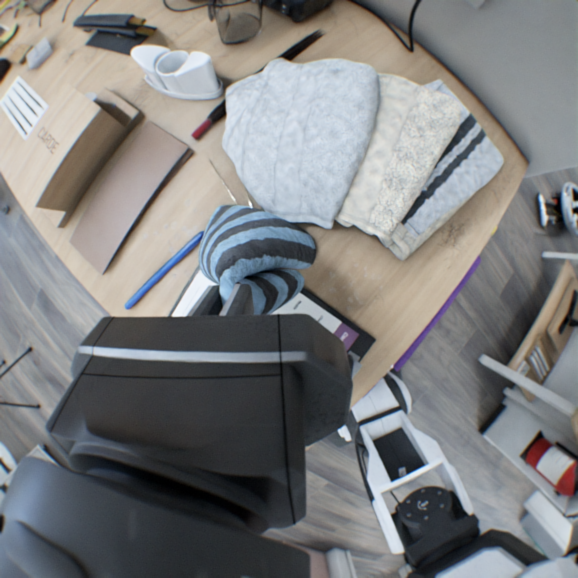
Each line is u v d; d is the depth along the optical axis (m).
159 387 0.080
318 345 0.097
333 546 1.539
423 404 1.390
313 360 0.090
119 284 0.350
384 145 0.269
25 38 0.242
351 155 0.264
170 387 0.080
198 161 0.336
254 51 0.315
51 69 0.282
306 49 0.319
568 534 0.853
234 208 0.312
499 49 0.214
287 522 0.075
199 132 0.320
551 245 1.322
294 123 0.281
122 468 0.051
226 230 0.247
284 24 0.309
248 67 0.319
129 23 0.252
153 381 0.082
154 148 0.316
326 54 0.321
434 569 0.232
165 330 0.103
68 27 0.264
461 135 0.288
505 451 1.156
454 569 0.207
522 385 0.994
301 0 0.250
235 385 0.082
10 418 1.290
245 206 0.317
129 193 0.322
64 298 1.216
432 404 1.395
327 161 0.276
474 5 0.165
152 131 0.313
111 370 0.086
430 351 1.349
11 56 0.232
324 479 1.424
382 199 0.287
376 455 0.516
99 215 0.323
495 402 1.434
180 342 0.096
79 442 0.055
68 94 0.223
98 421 0.065
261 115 0.290
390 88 0.263
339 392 0.096
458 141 0.289
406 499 0.426
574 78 0.139
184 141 0.331
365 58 0.324
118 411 0.070
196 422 0.069
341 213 0.317
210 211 0.346
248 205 0.347
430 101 0.244
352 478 1.435
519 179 0.359
